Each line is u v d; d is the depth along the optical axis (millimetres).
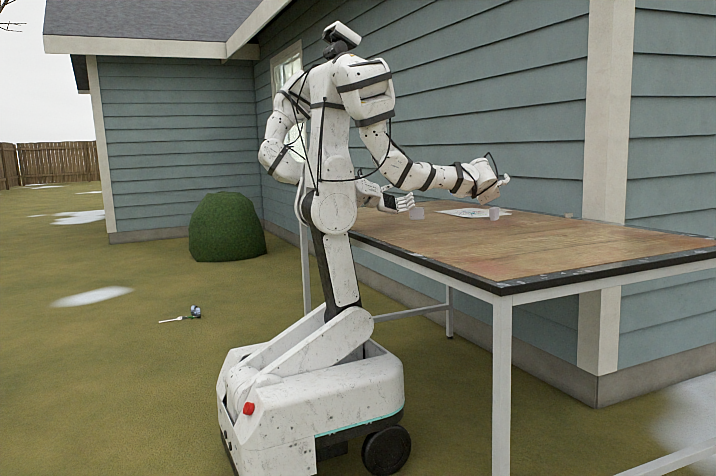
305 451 1602
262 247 5588
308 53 4929
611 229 1750
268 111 6514
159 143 6635
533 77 2295
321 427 1618
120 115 6400
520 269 1261
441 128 2996
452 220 2086
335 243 1775
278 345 1861
